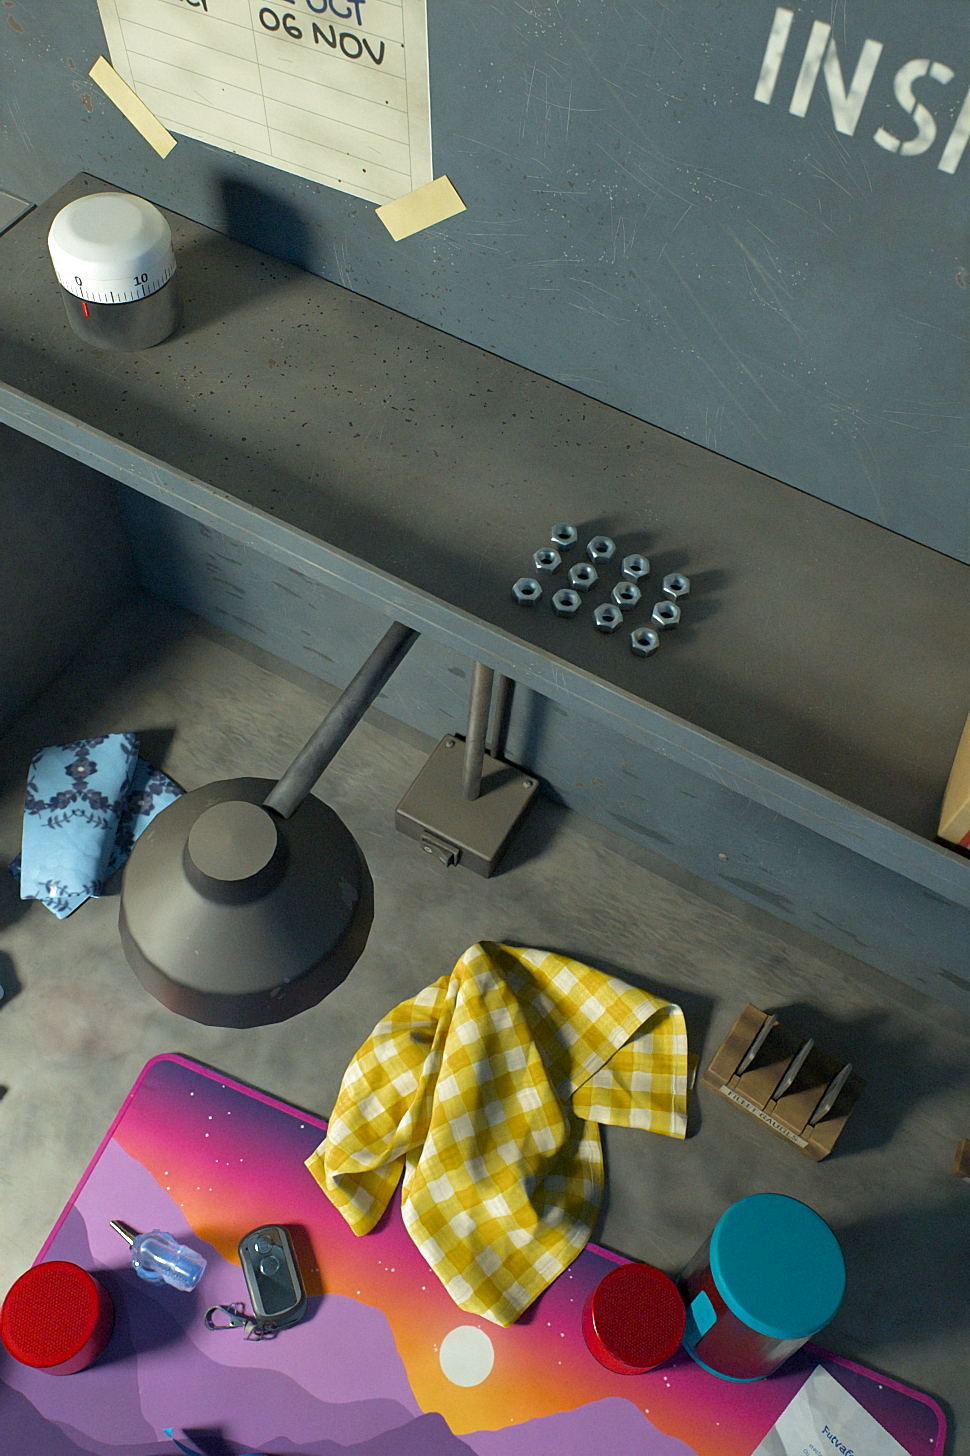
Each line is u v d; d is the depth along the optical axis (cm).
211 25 63.8
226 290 72.4
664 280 61.8
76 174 77.7
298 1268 85.4
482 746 95.5
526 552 64.0
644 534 65.1
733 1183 91.7
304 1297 84.5
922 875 56.5
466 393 69.4
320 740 63.2
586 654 61.0
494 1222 87.0
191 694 110.1
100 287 65.4
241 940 58.9
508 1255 87.2
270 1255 85.5
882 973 100.8
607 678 60.3
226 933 58.8
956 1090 96.3
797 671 61.2
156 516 104.6
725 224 57.8
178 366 69.1
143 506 104.4
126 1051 93.8
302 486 65.3
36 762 102.9
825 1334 86.9
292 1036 95.2
